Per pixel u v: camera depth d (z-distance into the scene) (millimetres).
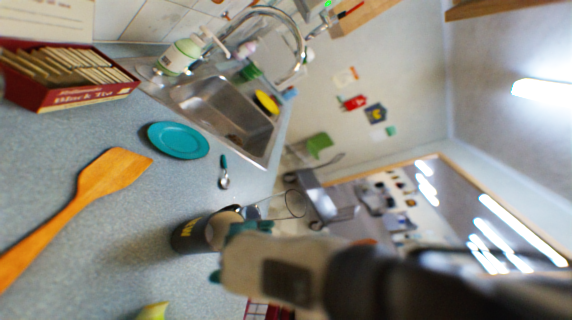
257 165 568
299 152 3266
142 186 277
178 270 261
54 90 200
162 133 346
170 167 330
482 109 1942
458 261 6768
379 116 2565
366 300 78
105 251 212
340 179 3429
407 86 2218
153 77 391
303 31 1762
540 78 1251
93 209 221
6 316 148
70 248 192
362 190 6015
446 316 65
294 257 113
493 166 2209
